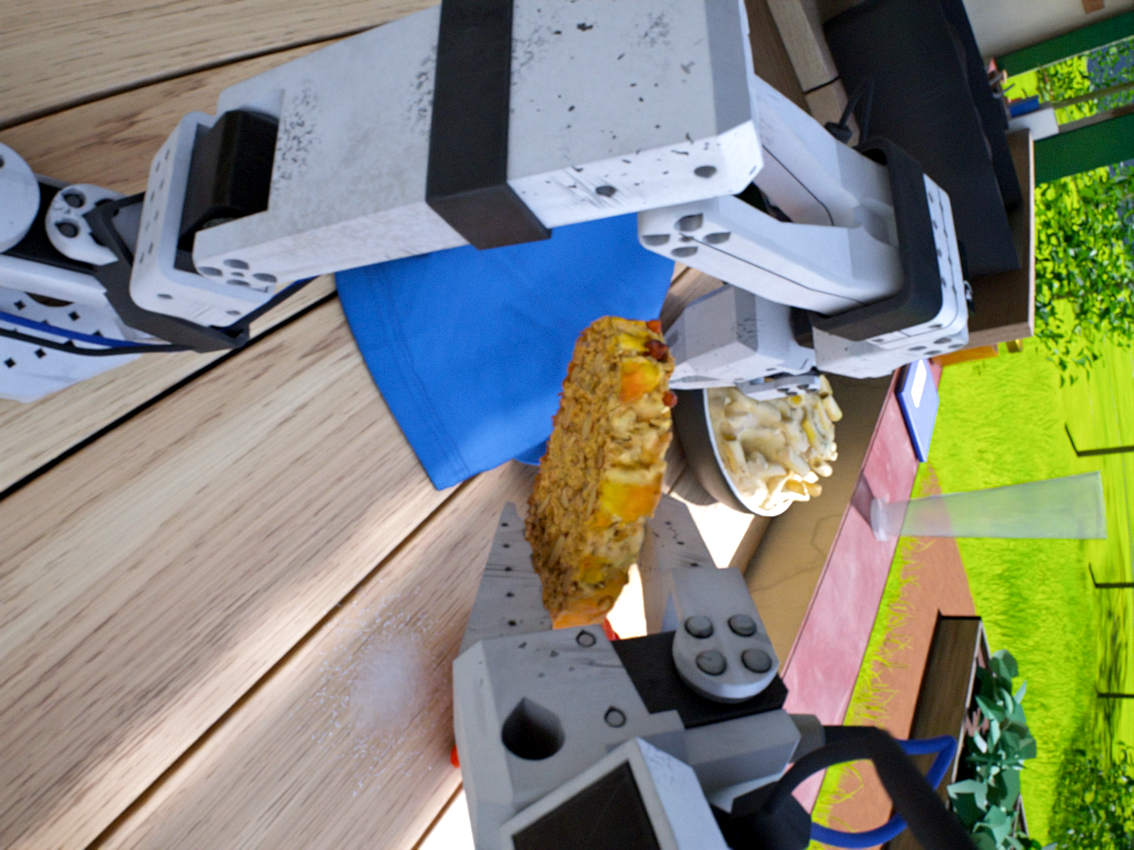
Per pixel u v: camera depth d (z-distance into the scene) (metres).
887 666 3.003
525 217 0.144
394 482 0.351
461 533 0.378
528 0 0.141
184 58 0.295
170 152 0.186
